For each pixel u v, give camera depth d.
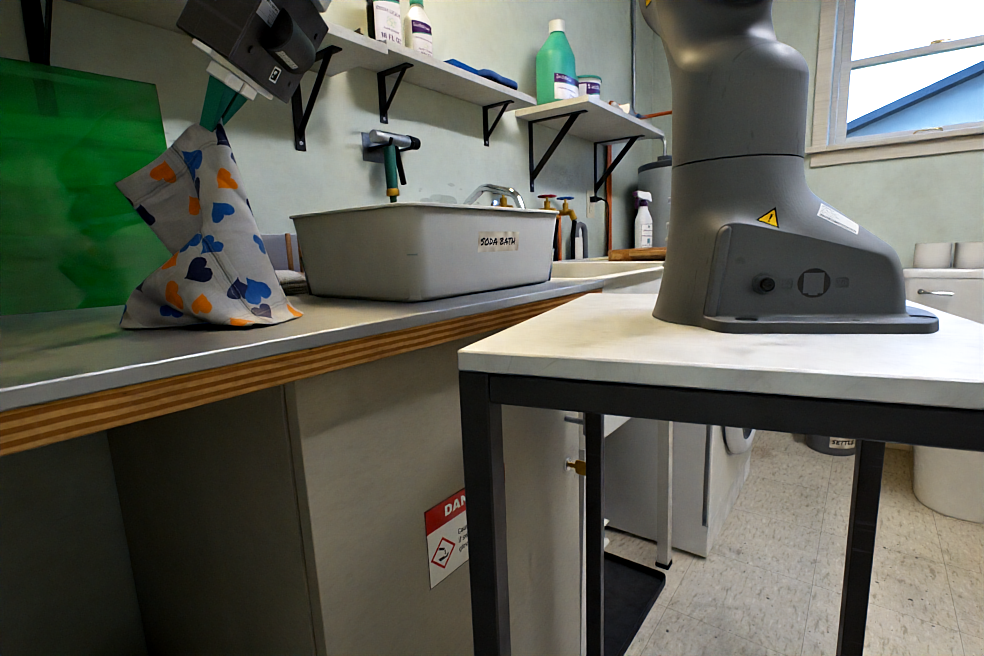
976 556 1.437
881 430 0.265
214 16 0.368
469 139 1.444
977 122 1.944
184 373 0.304
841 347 0.325
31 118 0.588
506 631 0.405
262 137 0.957
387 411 0.491
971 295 1.812
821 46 2.104
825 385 0.271
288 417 0.422
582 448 0.926
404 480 0.516
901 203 2.040
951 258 1.975
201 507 0.576
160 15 0.764
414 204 0.517
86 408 0.267
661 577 1.380
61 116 0.609
